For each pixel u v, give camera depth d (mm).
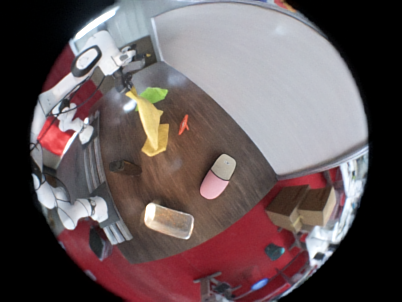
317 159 247
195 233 463
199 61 578
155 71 968
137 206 509
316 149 241
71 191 1151
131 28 874
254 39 207
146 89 841
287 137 377
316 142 233
